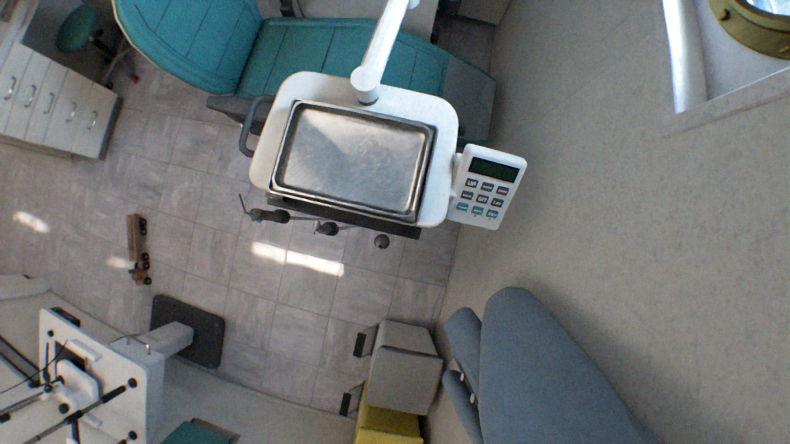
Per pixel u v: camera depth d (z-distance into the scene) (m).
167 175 1.564
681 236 0.295
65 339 0.787
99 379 0.777
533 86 0.920
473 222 0.636
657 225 0.341
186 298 1.508
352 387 1.474
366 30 1.093
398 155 0.567
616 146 0.464
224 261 1.526
